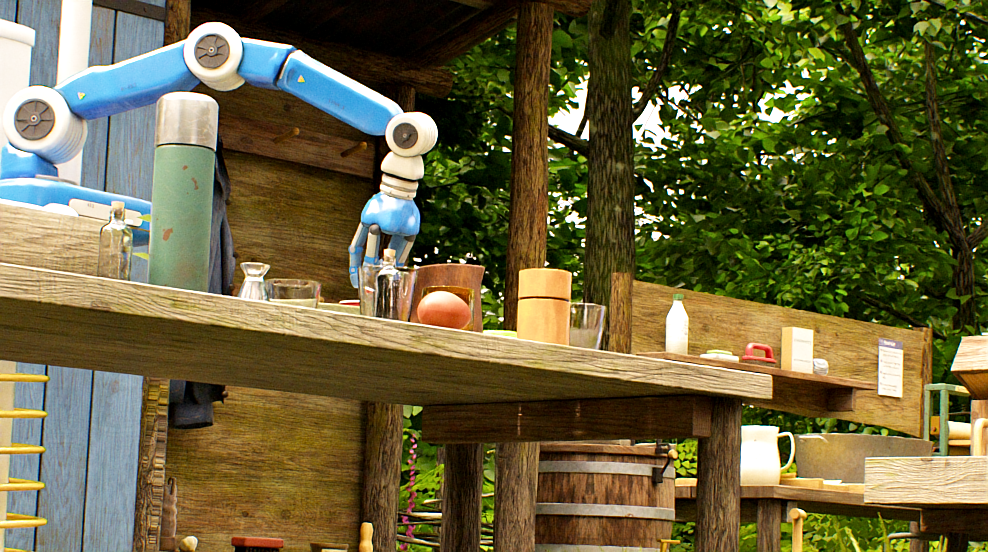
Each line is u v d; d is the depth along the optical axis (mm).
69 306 2582
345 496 6434
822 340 8012
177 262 2775
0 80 3754
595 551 6358
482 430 3729
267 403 6262
